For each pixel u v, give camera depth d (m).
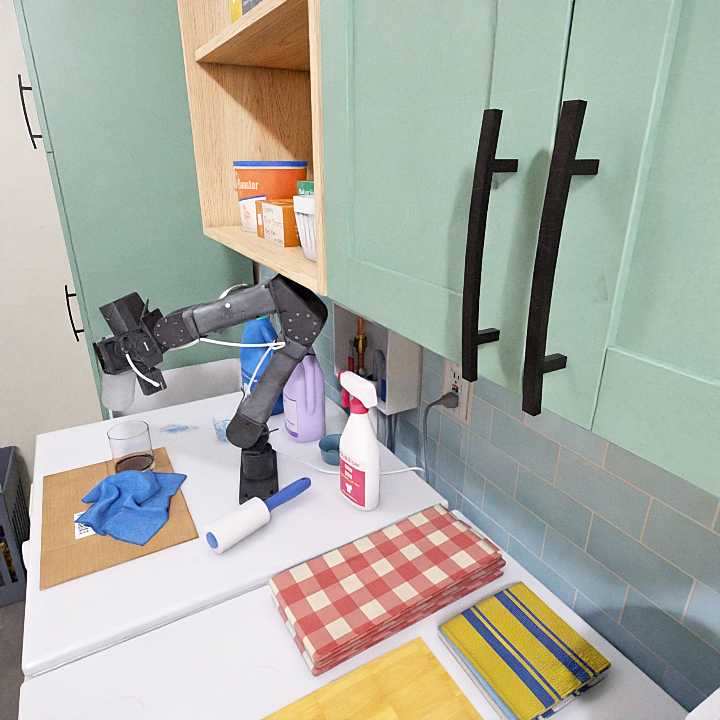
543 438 0.837
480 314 0.426
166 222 1.756
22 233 1.901
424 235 0.486
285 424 1.200
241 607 0.744
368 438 0.903
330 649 0.640
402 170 0.498
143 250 1.749
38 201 1.893
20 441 2.133
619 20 0.282
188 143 1.710
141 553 0.839
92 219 1.645
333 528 0.903
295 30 0.834
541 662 0.638
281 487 1.015
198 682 0.638
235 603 0.751
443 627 0.687
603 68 0.295
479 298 0.385
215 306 0.896
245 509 0.872
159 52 1.586
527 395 0.356
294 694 0.624
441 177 0.449
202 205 1.214
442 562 0.775
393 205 0.523
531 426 0.855
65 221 1.612
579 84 0.310
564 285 0.347
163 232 1.762
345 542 0.875
